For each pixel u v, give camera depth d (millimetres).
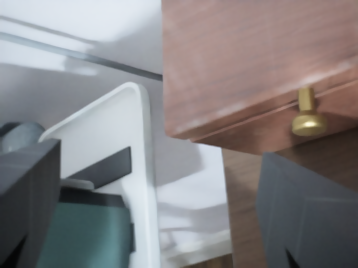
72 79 726
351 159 381
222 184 1153
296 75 314
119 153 548
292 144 404
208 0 373
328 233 83
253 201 429
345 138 387
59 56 675
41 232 105
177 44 385
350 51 294
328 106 341
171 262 1705
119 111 563
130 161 536
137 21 626
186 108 368
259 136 385
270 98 327
